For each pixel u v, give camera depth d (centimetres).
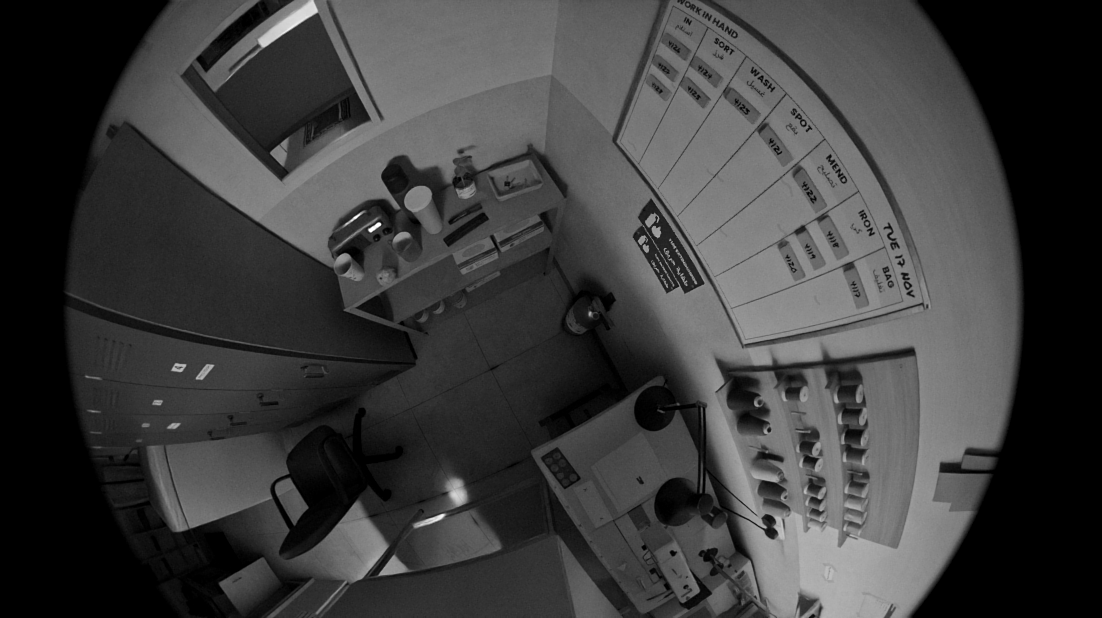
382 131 59.6
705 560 65.1
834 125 15.4
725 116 31.0
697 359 74.4
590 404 162.5
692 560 74.7
